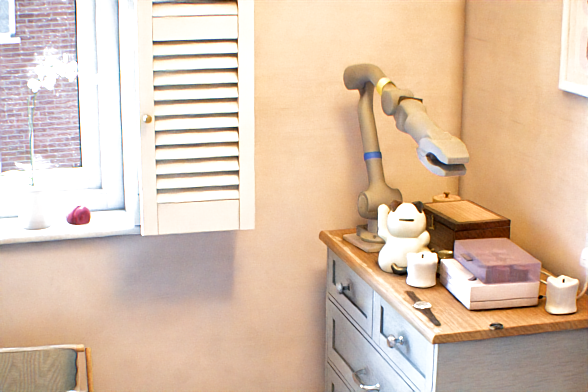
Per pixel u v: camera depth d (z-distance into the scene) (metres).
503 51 2.744
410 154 3.047
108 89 2.910
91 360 2.967
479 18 2.866
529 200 2.686
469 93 2.983
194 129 2.671
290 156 2.944
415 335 2.310
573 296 2.268
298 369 3.168
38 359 2.752
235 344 3.081
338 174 3.003
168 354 3.030
